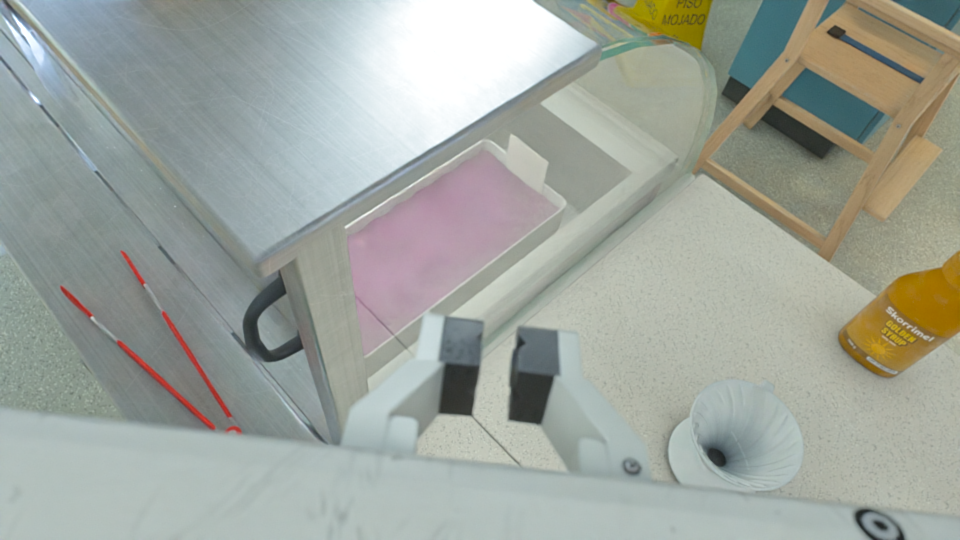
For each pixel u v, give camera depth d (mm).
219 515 100
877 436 666
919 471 648
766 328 727
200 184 344
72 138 813
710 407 602
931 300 612
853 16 1734
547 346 150
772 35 2104
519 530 104
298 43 414
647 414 657
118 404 637
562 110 957
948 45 1342
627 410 658
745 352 708
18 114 835
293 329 881
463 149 393
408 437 124
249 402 649
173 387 651
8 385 1548
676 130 2247
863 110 2025
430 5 449
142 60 393
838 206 2112
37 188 773
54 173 787
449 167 925
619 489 112
